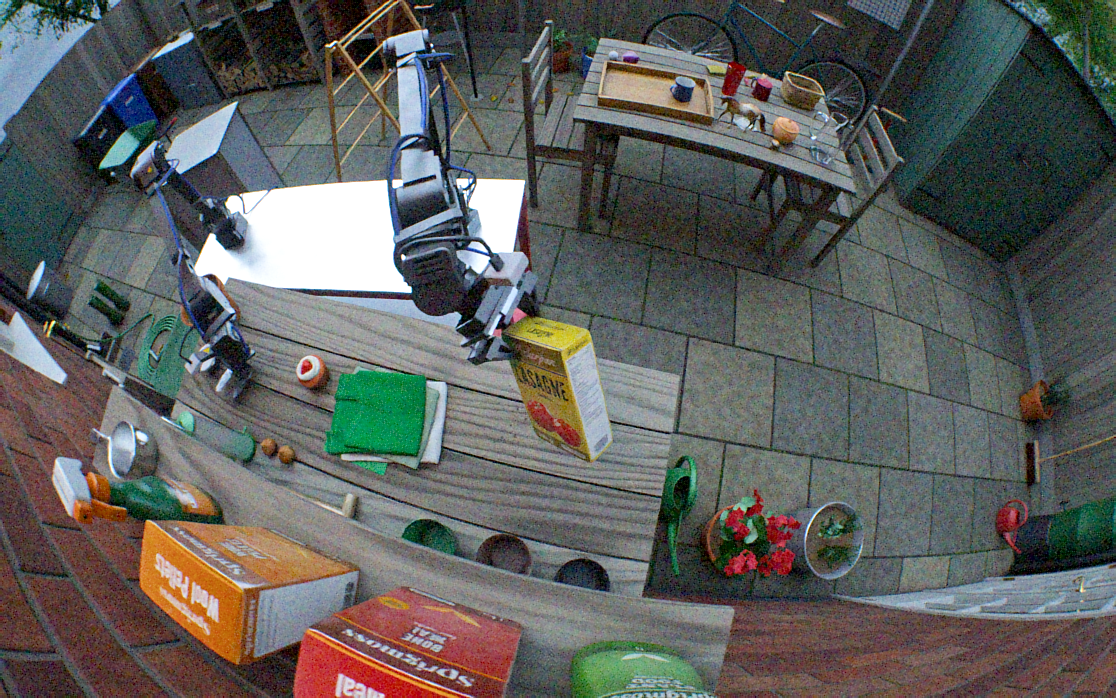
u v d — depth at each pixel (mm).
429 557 356
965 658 362
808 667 513
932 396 1794
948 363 1876
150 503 246
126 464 336
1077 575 612
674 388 868
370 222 1094
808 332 1916
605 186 1908
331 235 1077
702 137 1401
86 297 1901
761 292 1994
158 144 578
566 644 328
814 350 1880
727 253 2079
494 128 2410
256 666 222
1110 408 945
